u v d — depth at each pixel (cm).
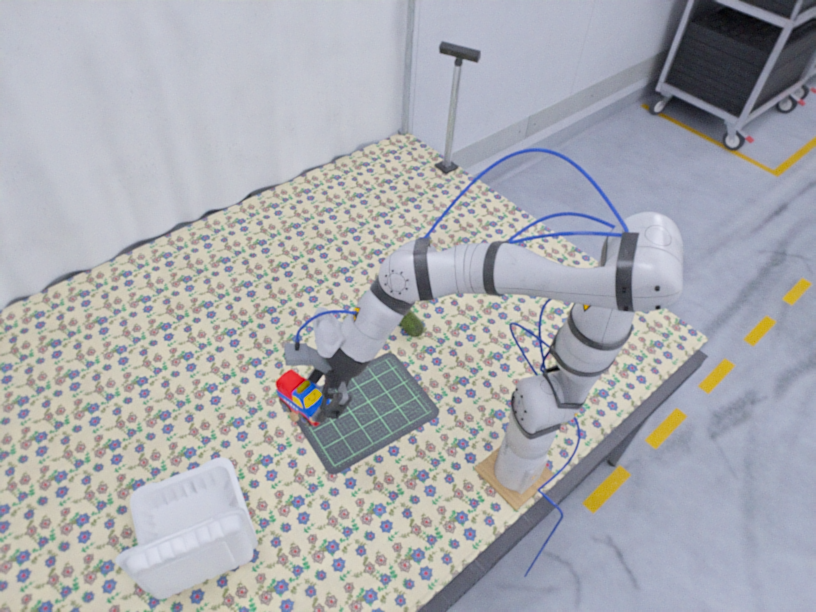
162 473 127.5
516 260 76.6
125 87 144.7
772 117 378.0
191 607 110.2
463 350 152.9
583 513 199.3
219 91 161.7
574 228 296.4
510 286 77.9
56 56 130.7
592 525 196.6
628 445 198.2
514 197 310.9
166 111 154.5
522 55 269.7
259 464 129.9
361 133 209.3
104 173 155.2
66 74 134.4
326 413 96.6
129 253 171.4
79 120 142.7
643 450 215.9
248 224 181.7
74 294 160.2
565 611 178.6
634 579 185.5
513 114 293.6
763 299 269.1
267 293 163.2
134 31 137.7
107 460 128.9
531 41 267.9
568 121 334.7
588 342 84.8
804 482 209.4
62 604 109.3
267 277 167.2
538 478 128.8
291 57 171.0
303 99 182.7
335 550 118.3
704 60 335.2
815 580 186.6
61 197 148.7
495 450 133.4
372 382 145.0
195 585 112.8
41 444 130.7
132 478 126.5
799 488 207.8
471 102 265.5
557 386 105.6
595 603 180.3
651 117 370.5
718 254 288.1
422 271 81.0
